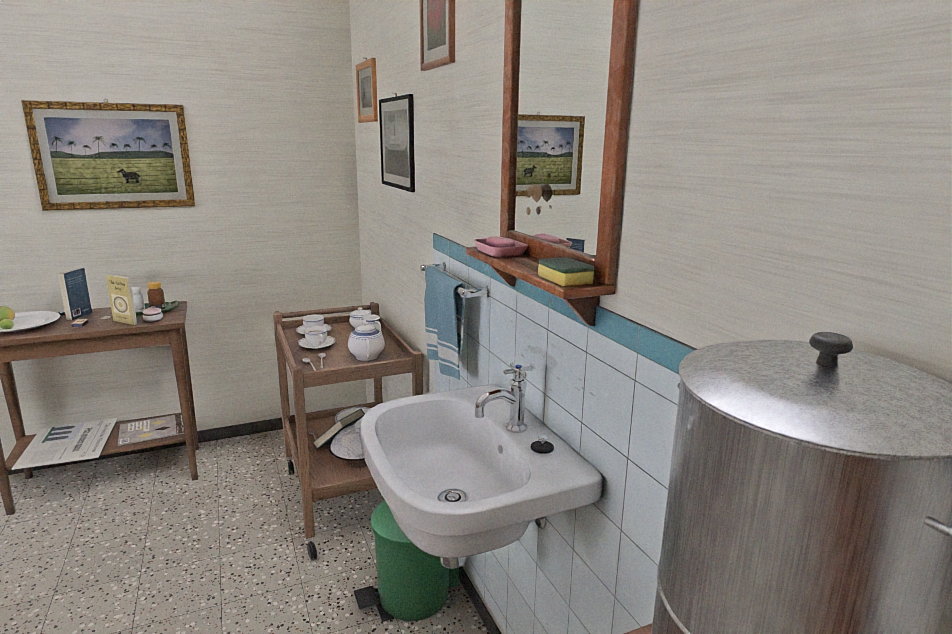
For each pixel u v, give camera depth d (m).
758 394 0.497
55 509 2.395
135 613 1.883
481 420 1.412
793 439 0.454
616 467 1.109
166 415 2.759
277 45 2.604
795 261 0.727
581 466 1.178
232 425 2.962
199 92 2.536
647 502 1.033
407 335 2.348
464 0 1.537
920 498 0.441
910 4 0.582
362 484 2.150
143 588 1.987
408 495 1.076
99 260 2.553
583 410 1.194
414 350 2.279
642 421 1.023
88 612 1.885
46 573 2.048
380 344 2.148
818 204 0.692
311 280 2.931
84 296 2.466
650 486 1.021
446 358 1.684
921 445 0.434
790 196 0.724
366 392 3.198
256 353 2.919
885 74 0.610
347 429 2.365
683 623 0.573
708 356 0.588
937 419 0.458
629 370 1.042
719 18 0.795
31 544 2.191
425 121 1.903
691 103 0.856
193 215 2.650
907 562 0.457
